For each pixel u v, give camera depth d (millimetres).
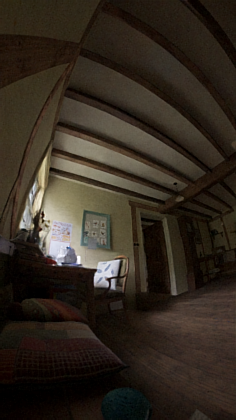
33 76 363
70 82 967
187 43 637
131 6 390
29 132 646
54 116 1080
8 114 342
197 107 1239
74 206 2200
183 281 2625
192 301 1663
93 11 345
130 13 445
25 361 99
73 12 236
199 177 2450
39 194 1872
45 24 185
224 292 1592
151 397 184
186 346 562
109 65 817
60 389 85
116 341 763
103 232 2257
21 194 847
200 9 313
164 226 3309
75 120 1373
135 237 2557
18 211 840
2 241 467
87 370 136
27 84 359
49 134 1191
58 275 795
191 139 1671
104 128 1519
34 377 77
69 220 2035
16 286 621
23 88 348
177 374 307
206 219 4704
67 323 336
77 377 114
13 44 145
